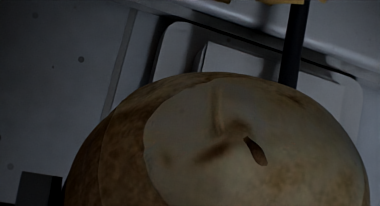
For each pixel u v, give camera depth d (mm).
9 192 223
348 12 261
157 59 240
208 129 96
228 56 235
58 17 241
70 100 235
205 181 93
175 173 93
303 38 230
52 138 231
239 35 252
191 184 93
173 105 100
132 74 243
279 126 98
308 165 96
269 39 255
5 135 227
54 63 237
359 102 257
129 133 100
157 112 100
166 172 94
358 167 101
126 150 98
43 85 234
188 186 93
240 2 249
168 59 240
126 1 245
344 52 257
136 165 96
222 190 92
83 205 101
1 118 228
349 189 97
